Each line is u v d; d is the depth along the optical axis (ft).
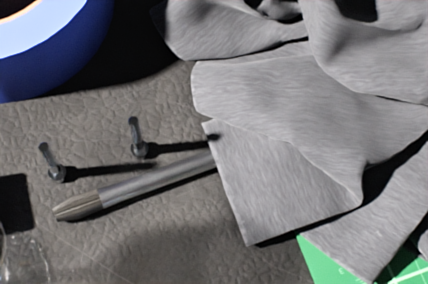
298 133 1.219
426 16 1.283
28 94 1.330
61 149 1.314
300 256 1.258
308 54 1.319
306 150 1.211
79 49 1.308
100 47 1.376
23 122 1.329
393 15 1.286
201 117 1.334
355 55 1.279
